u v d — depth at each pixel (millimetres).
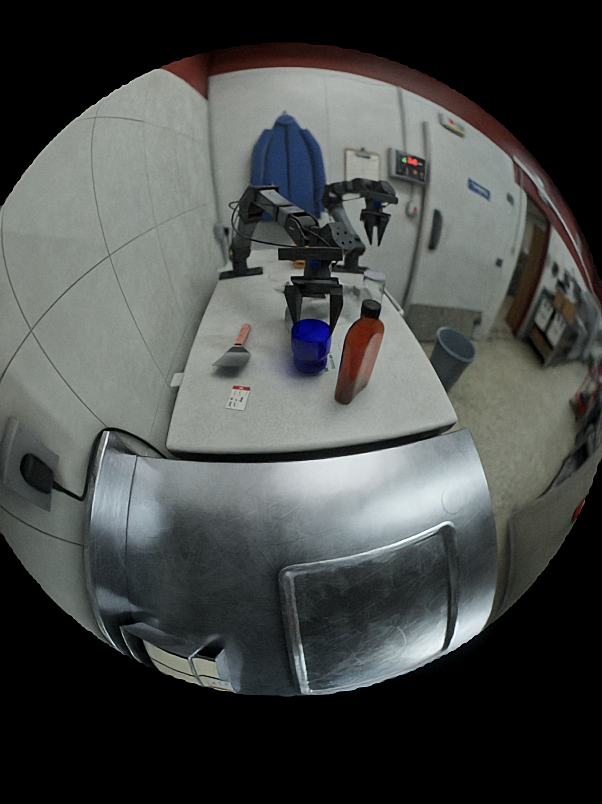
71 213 164
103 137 110
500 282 1368
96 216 235
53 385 197
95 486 222
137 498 305
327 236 396
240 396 480
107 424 328
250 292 789
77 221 189
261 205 503
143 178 340
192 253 802
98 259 283
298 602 192
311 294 499
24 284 114
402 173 824
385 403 450
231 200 1056
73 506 174
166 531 270
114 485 270
